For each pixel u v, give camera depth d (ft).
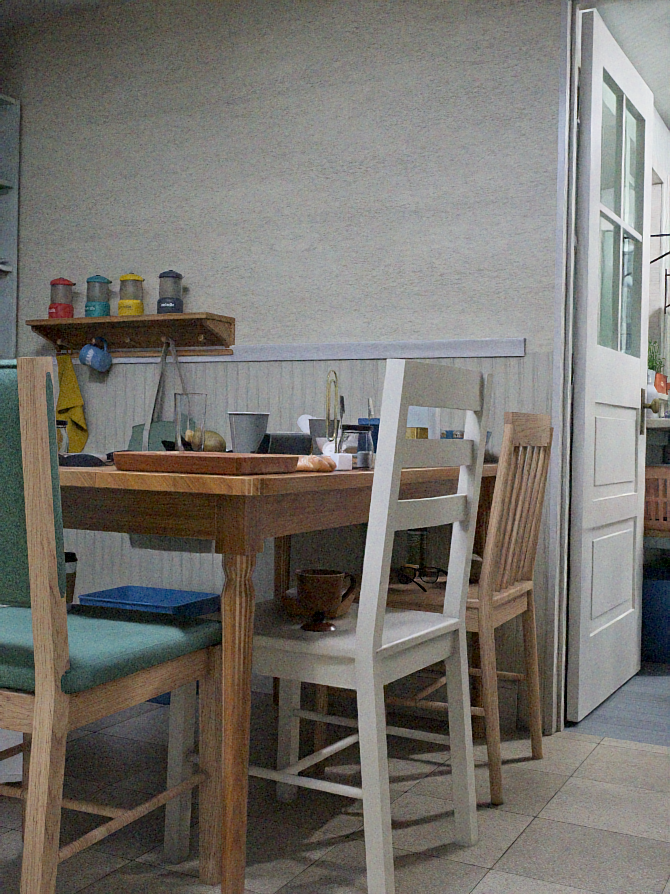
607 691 10.506
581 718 9.654
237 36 10.813
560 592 9.387
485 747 8.868
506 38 9.472
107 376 11.601
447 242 9.734
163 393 11.245
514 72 9.436
